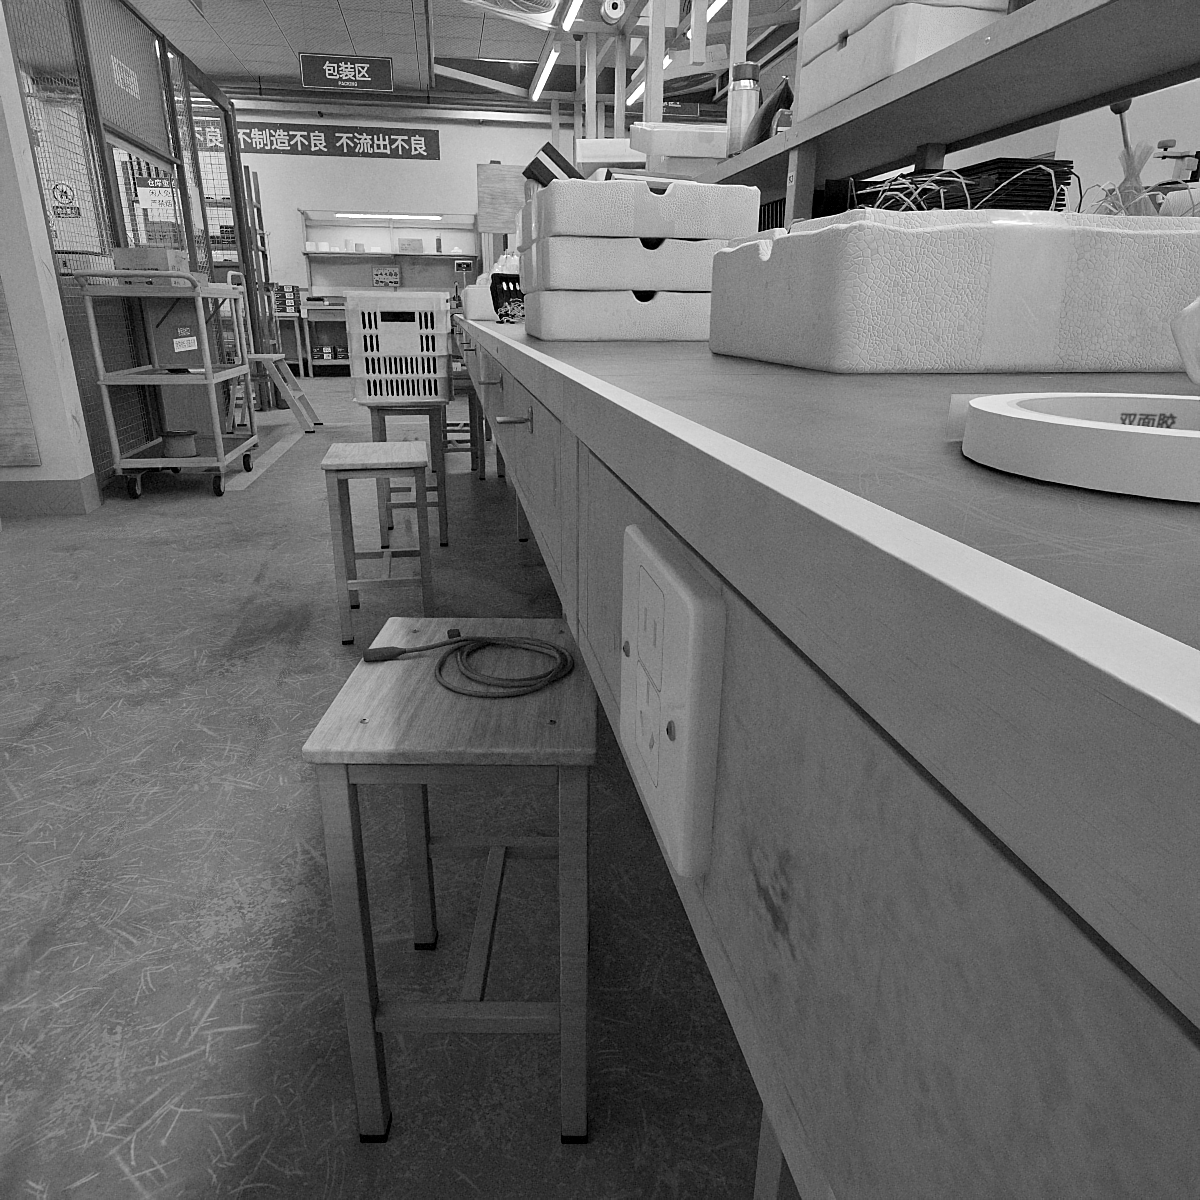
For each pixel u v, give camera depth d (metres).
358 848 0.713
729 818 0.214
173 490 3.694
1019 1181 0.105
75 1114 0.843
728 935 0.220
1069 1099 0.095
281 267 9.831
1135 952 0.080
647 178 0.979
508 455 0.958
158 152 4.356
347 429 5.581
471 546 2.863
